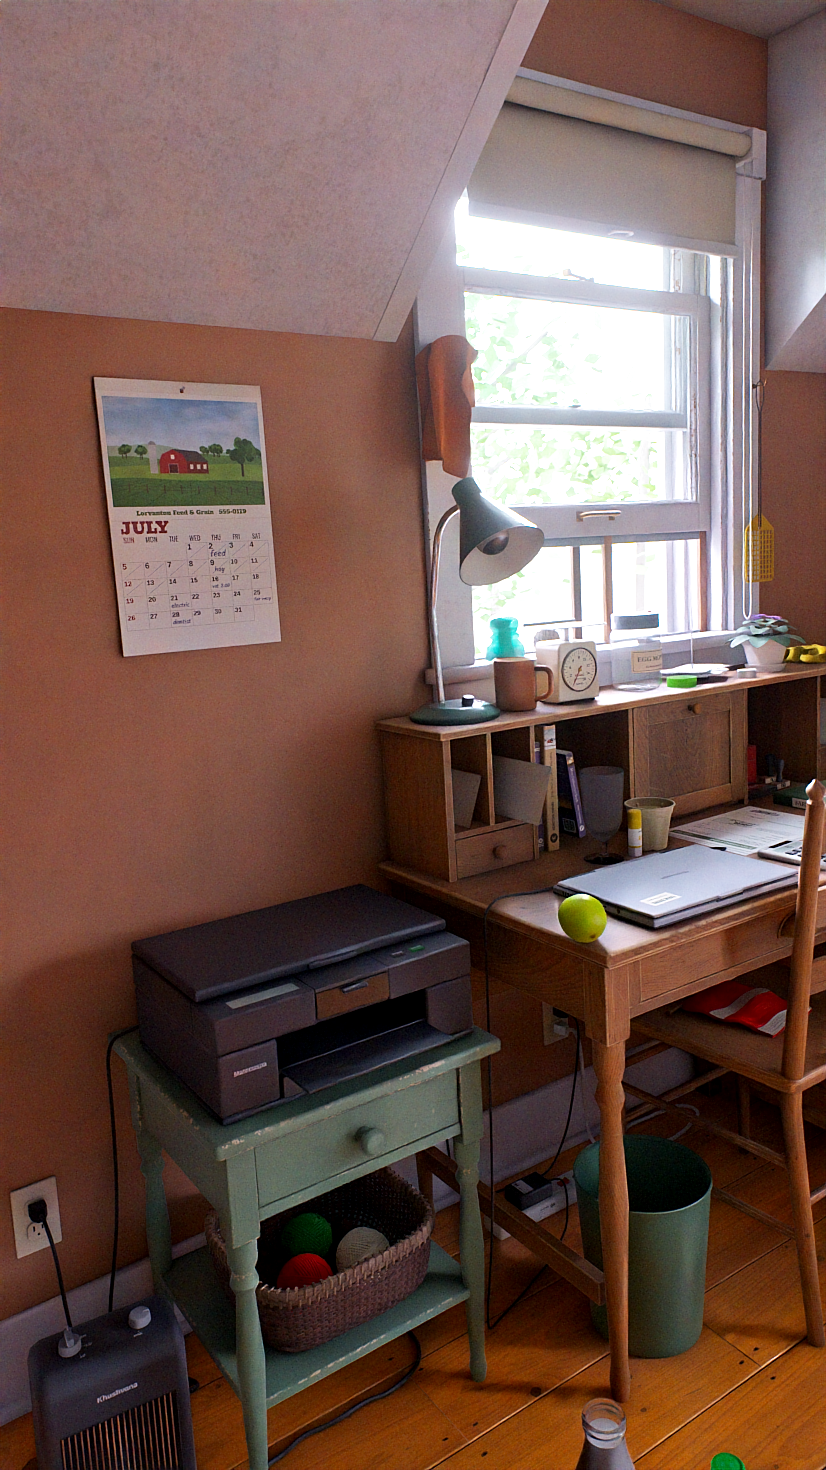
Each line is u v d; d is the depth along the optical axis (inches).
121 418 65.29
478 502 69.17
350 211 65.54
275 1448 63.67
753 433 97.66
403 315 74.31
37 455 63.07
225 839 72.43
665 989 63.68
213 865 72.12
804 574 105.08
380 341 75.40
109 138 55.84
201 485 68.56
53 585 64.31
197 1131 55.69
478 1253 66.01
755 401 97.36
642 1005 62.60
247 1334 57.37
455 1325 72.58
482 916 68.52
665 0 86.45
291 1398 67.26
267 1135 55.24
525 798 75.04
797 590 104.73
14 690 63.64
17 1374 67.45
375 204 65.88
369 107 60.42
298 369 72.02
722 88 91.84
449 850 72.30
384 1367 69.29
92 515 65.21
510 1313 73.44
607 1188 63.12
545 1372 68.17
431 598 76.01
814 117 91.62
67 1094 68.02
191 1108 57.68
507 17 59.51
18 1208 66.81
